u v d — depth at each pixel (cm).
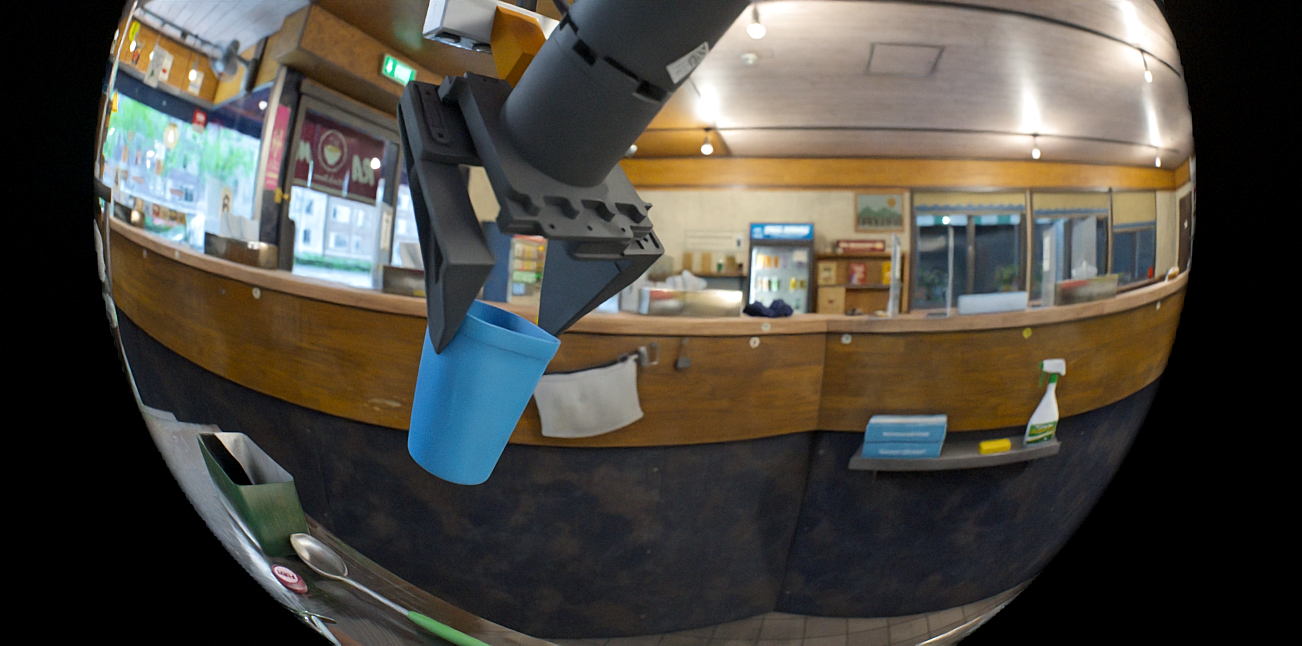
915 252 475.5
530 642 22.4
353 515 91.5
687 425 117.1
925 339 114.3
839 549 112.6
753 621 110.5
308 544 23.9
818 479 123.8
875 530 108.4
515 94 21.4
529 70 21.0
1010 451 82.8
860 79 314.0
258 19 230.1
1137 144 299.9
